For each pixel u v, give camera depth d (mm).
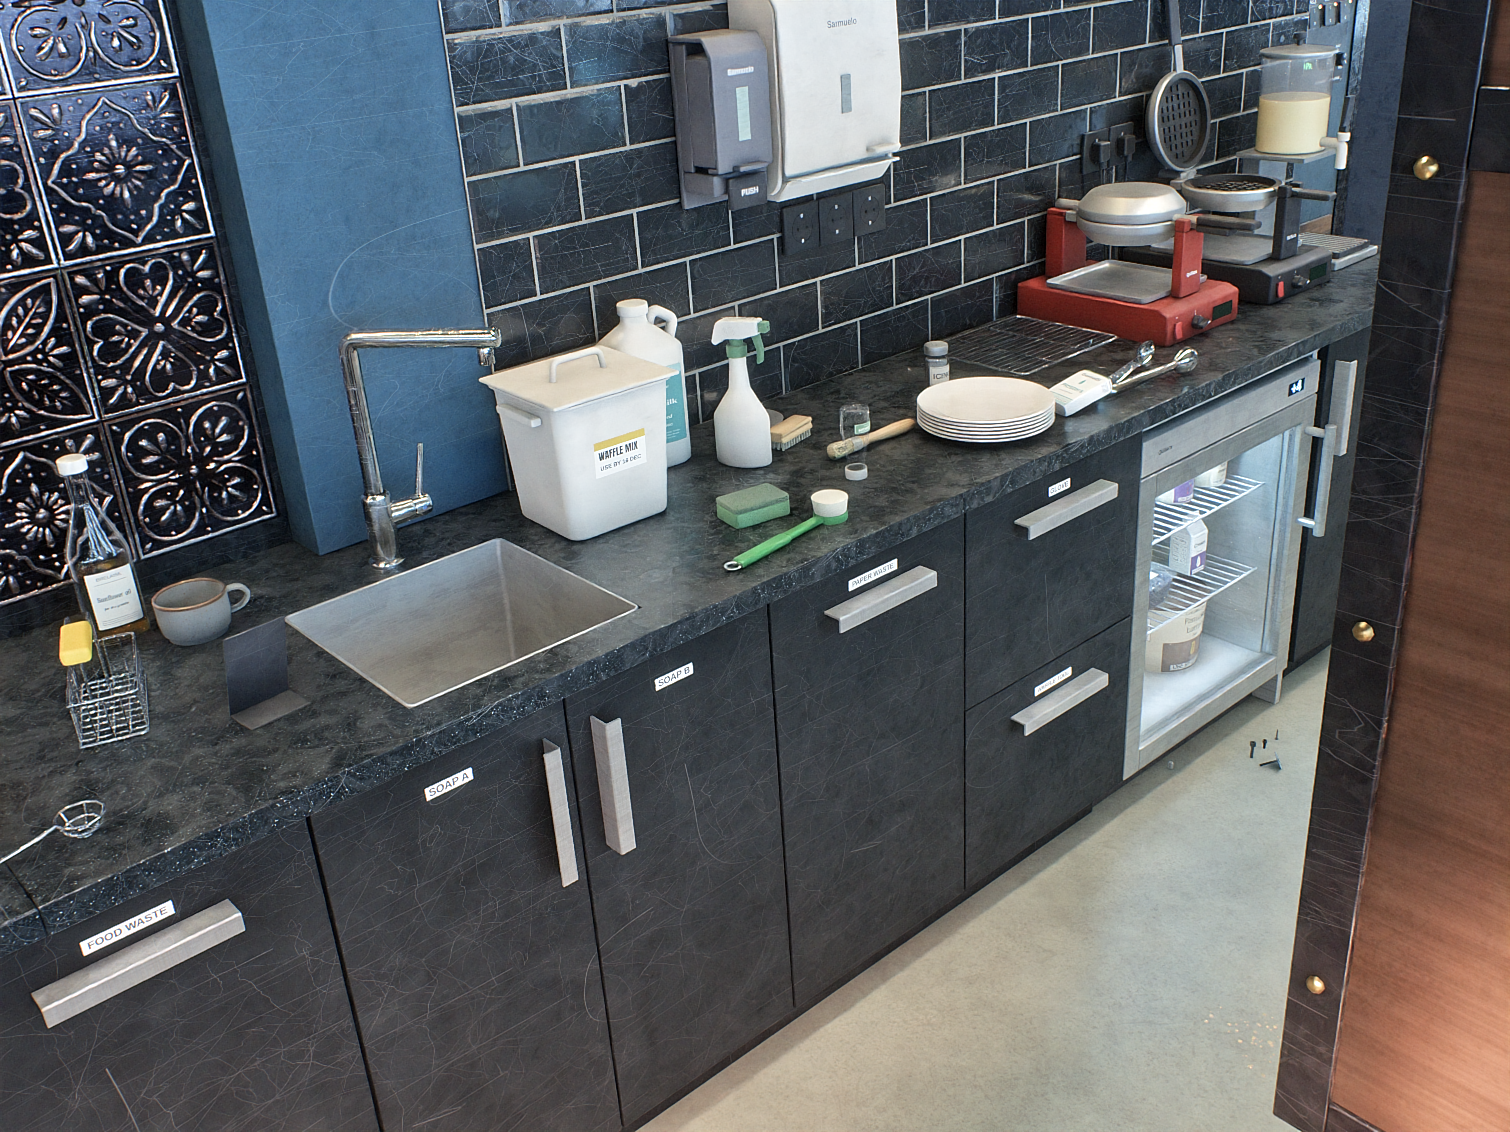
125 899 1455
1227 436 2729
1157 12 3067
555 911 1892
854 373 2746
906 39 2601
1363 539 849
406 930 1734
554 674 1752
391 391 2117
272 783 1570
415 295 2098
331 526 2114
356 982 1706
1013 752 2530
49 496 1927
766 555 2020
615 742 1830
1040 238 3021
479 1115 1905
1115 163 3104
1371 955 950
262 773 1590
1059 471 2377
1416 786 882
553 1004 1939
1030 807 2621
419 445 2062
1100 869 2754
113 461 1969
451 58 2024
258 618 1944
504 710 1712
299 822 1590
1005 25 2763
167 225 1928
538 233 2203
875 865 2347
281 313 1971
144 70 1855
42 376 1877
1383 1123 989
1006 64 2796
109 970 1461
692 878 2055
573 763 1840
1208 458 2695
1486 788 848
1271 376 2807
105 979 1450
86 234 1862
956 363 2763
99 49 1809
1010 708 2483
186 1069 1583
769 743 2083
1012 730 2507
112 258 1892
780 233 2534
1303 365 2855
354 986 1705
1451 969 907
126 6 1818
